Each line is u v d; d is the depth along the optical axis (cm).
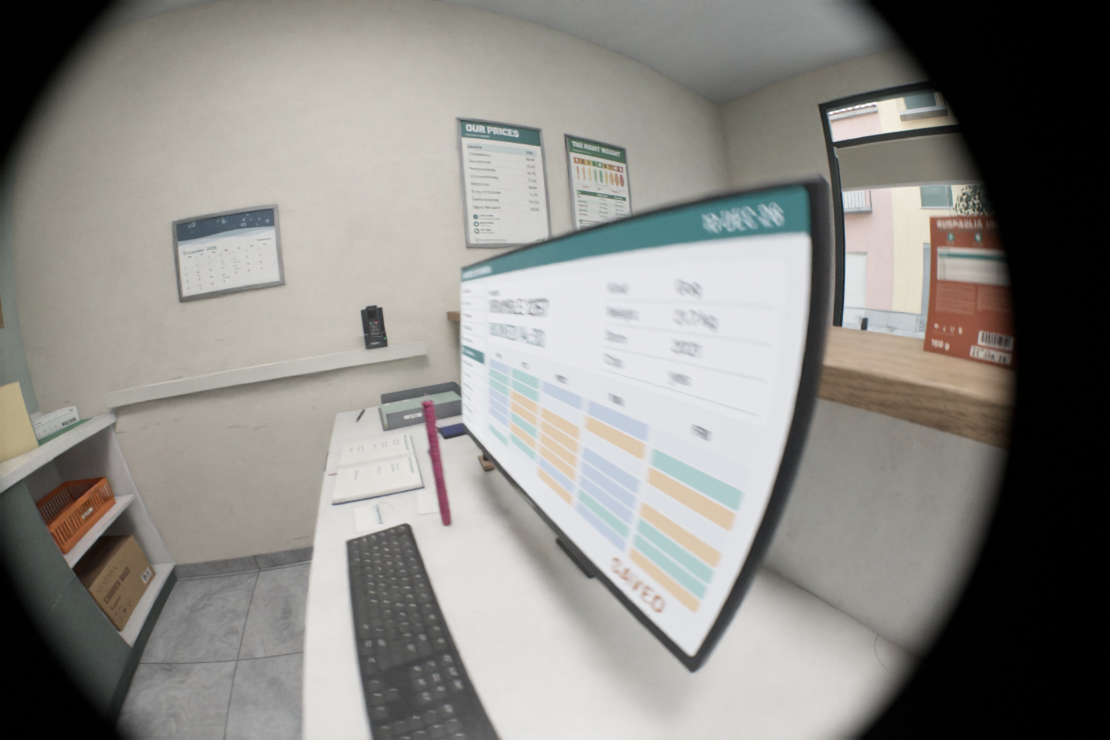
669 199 175.5
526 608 38.0
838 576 24.8
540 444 34.9
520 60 124.3
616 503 23.7
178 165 82.3
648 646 29.3
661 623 18.4
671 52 134.2
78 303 73.6
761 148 166.6
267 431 115.7
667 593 18.3
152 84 67.1
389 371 131.6
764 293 12.6
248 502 116.1
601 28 122.6
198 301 96.8
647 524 20.6
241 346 106.7
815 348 10.7
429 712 23.0
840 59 88.3
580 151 145.4
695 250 16.1
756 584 33.1
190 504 105.2
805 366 11.1
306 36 87.9
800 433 11.4
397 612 36.3
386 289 125.0
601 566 25.3
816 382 11.0
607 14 111.1
